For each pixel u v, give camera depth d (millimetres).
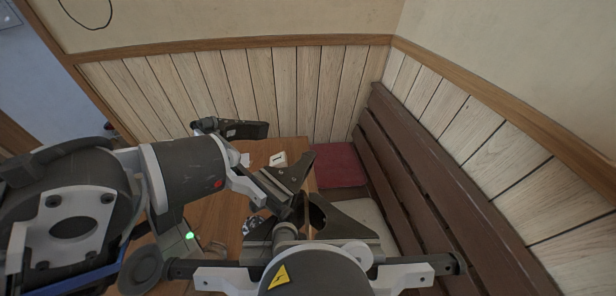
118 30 692
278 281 66
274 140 862
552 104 301
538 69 317
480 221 414
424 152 629
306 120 1130
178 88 908
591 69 238
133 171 141
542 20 296
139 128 1068
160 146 122
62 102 1427
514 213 380
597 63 230
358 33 779
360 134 1097
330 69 901
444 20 531
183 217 159
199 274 91
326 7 706
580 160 256
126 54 748
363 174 1020
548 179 315
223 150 147
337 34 769
